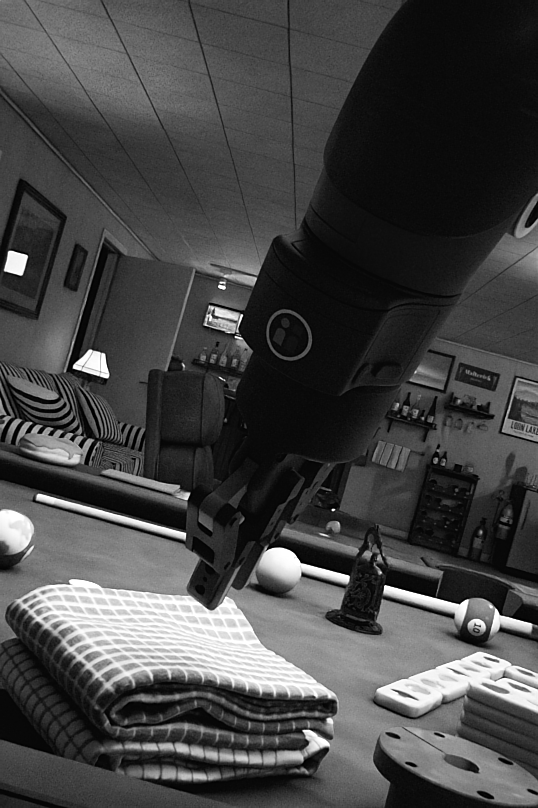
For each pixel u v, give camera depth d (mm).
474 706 715
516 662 1115
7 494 1324
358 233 394
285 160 4526
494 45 352
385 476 9782
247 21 2996
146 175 5726
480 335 8759
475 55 353
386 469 9783
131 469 5599
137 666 491
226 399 7936
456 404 9560
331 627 1030
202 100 3941
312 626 1009
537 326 7370
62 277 6568
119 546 1164
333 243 402
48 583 886
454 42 355
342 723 706
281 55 3204
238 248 7536
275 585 1109
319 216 410
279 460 458
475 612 1144
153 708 501
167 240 8150
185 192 5910
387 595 1300
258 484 456
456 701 860
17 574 888
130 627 563
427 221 379
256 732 536
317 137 4021
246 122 4084
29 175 5380
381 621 1141
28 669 549
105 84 4089
